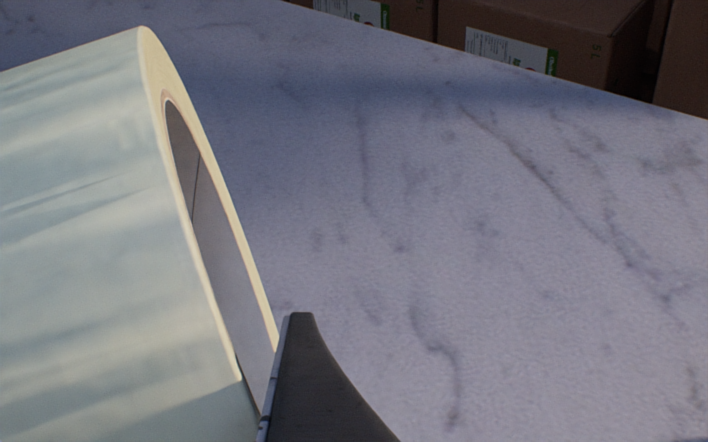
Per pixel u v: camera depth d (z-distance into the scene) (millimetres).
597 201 616
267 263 580
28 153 140
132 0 864
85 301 131
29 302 131
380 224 605
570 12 1267
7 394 130
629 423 478
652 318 534
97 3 861
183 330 131
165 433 133
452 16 1337
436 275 567
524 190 628
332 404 119
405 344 524
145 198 134
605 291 551
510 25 1290
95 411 131
